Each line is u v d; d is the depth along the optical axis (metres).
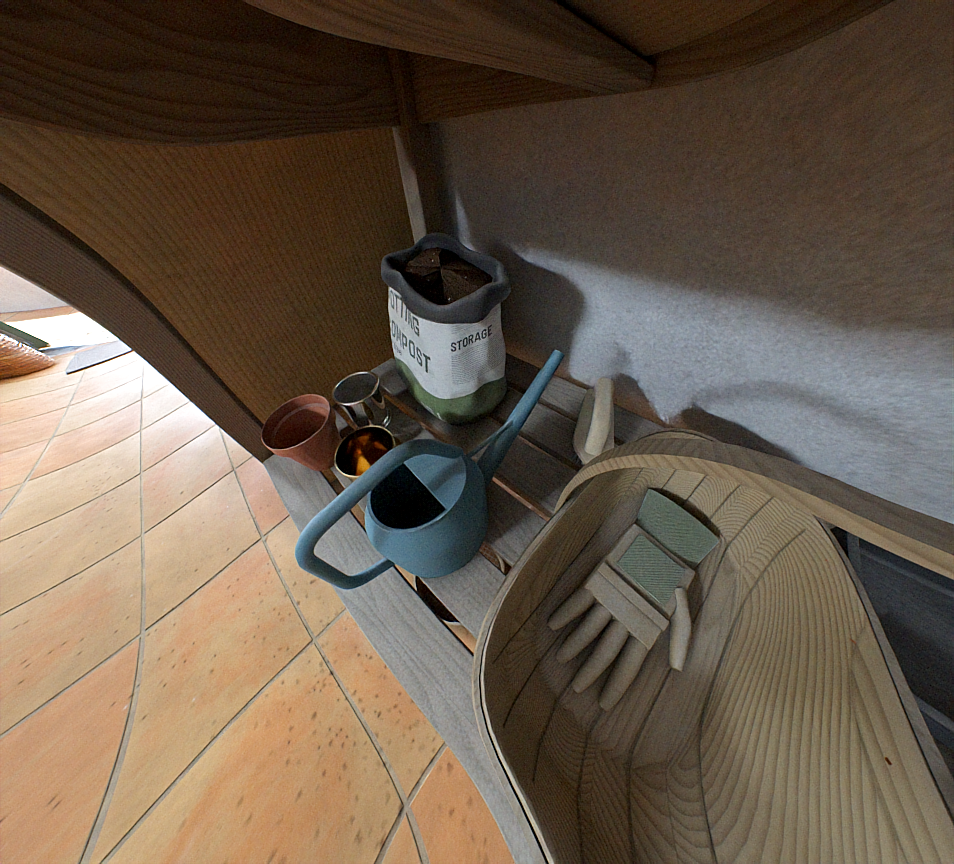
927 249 0.194
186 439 0.907
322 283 0.494
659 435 0.318
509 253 0.490
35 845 0.370
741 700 0.190
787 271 0.247
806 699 0.172
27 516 0.718
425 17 0.088
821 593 0.202
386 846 0.322
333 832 0.331
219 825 0.347
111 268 0.237
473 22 0.094
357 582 0.264
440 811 0.334
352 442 0.359
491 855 0.312
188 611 0.523
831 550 0.210
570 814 0.144
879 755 0.148
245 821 0.345
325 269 0.485
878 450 0.274
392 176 0.485
